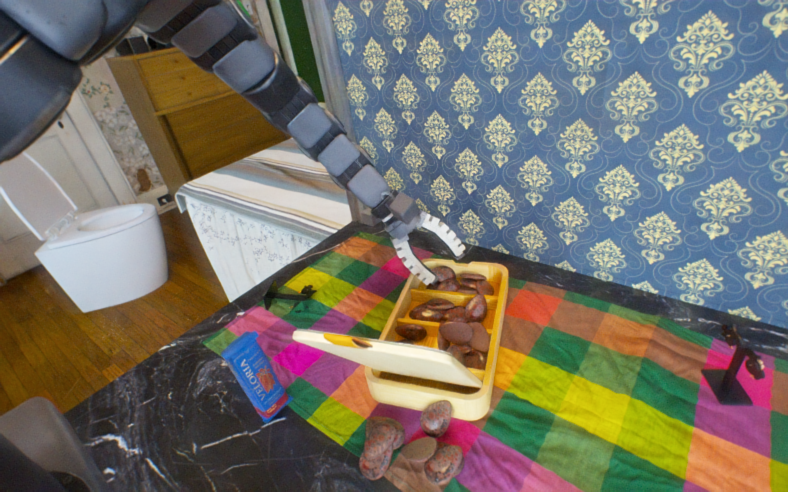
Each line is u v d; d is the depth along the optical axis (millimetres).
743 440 371
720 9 373
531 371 466
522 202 604
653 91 436
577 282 587
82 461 239
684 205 472
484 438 405
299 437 435
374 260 704
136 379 540
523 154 564
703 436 379
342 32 652
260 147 3254
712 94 407
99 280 2059
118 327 1993
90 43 154
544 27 469
